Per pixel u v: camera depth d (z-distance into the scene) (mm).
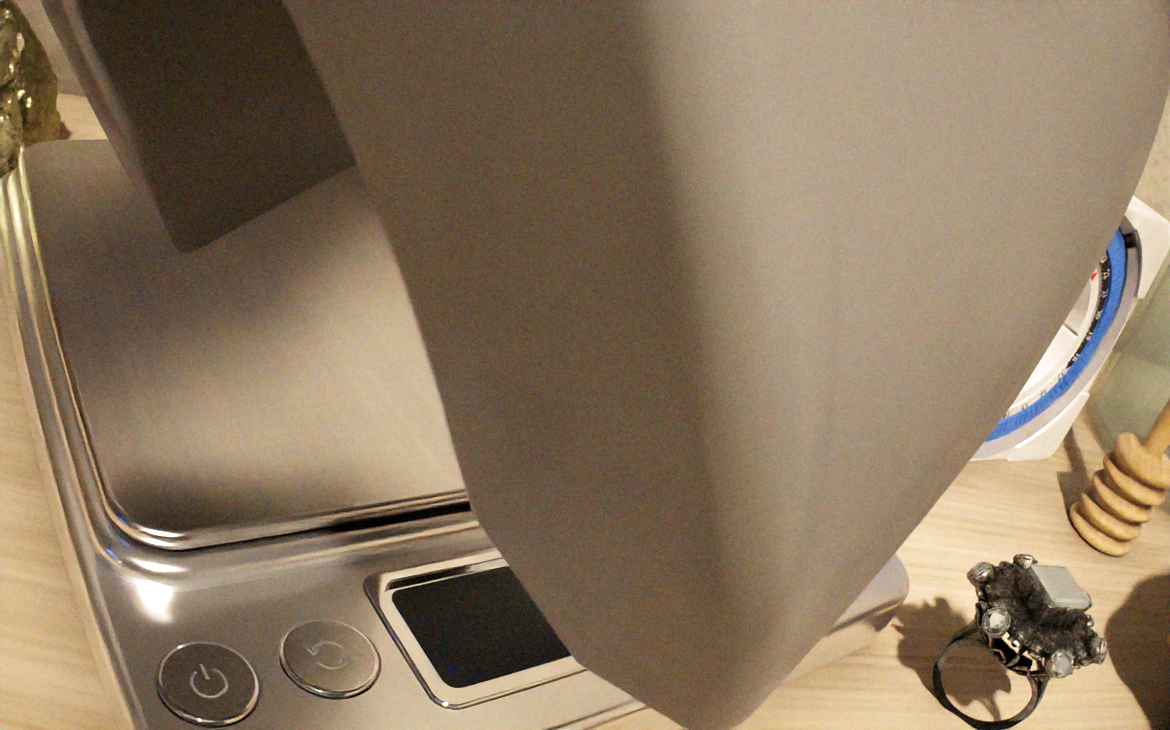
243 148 112
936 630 174
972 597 187
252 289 159
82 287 144
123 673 99
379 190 51
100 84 89
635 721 122
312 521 121
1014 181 52
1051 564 207
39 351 138
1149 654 187
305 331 154
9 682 106
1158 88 78
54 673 110
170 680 100
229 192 118
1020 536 213
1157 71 75
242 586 117
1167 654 189
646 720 124
